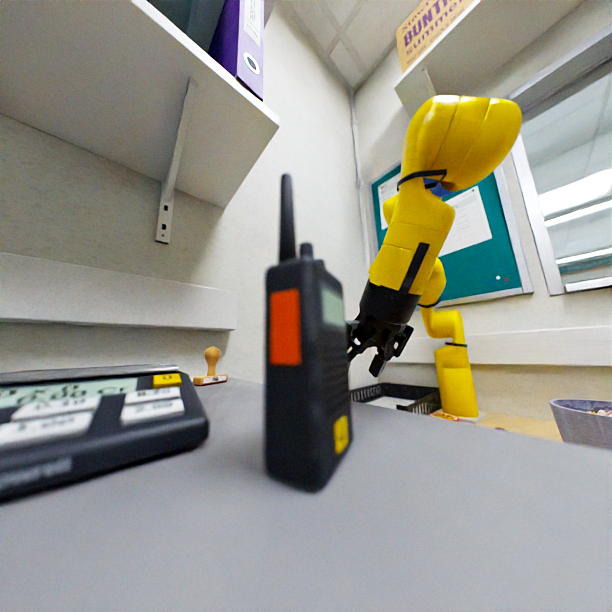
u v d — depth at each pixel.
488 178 0.734
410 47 0.769
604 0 0.584
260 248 0.656
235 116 0.360
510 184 0.697
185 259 0.502
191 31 0.469
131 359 0.406
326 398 0.098
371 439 0.137
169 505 0.083
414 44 0.758
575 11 0.624
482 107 0.189
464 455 0.113
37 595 0.052
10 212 0.336
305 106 0.958
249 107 0.347
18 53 0.278
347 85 1.262
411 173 0.220
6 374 0.187
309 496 0.085
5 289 0.293
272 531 0.069
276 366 0.103
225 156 0.432
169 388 0.163
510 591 0.050
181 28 0.486
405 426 0.158
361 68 1.189
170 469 0.109
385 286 0.259
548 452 0.113
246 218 0.640
